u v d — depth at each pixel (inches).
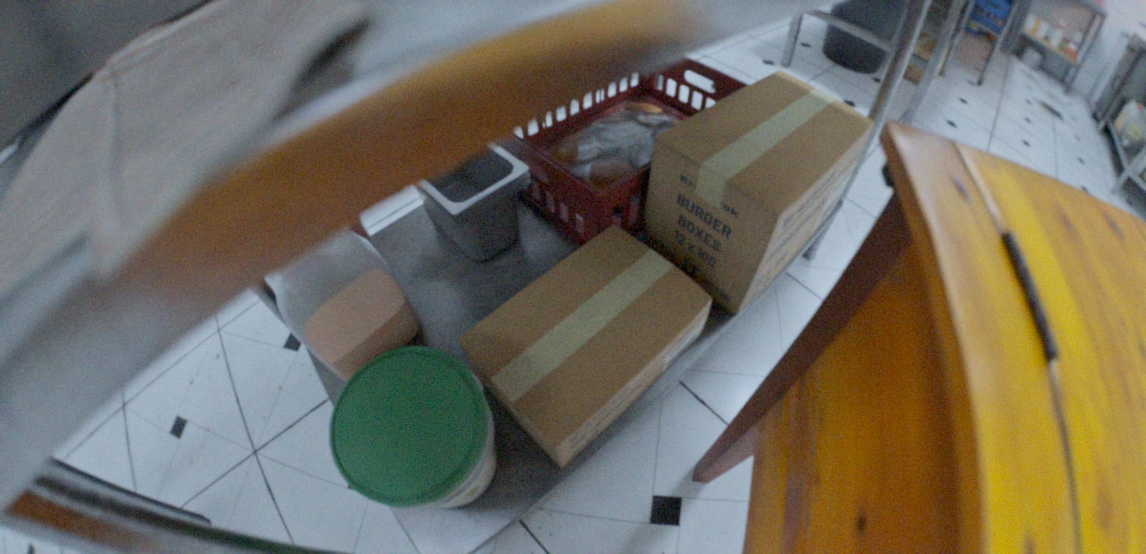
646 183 31.20
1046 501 3.61
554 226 35.77
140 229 2.49
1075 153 62.22
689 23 6.19
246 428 34.46
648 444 33.92
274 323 41.89
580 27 4.93
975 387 4.88
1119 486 3.28
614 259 27.52
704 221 27.10
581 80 5.54
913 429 7.03
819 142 25.95
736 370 37.48
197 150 2.88
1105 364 4.64
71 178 3.34
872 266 10.37
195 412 35.09
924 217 7.08
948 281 6.08
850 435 9.69
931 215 7.04
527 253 34.14
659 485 31.82
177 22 7.48
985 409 4.65
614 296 25.78
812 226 31.67
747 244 25.13
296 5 3.71
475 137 4.99
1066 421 4.23
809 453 11.96
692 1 5.89
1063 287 5.79
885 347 8.97
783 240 26.14
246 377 37.84
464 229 30.16
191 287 3.41
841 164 26.46
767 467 15.44
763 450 16.50
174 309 3.36
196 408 35.37
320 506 30.55
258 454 32.97
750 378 36.92
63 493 3.82
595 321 24.80
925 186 7.56
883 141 9.17
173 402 35.59
